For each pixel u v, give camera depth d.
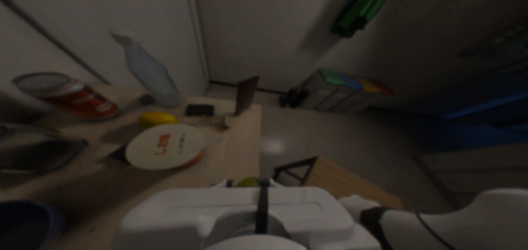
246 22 0.911
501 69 1.316
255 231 0.092
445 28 0.964
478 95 1.758
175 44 0.677
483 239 0.178
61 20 0.257
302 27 0.945
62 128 0.254
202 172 0.264
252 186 0.181
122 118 0.297
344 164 1.180
